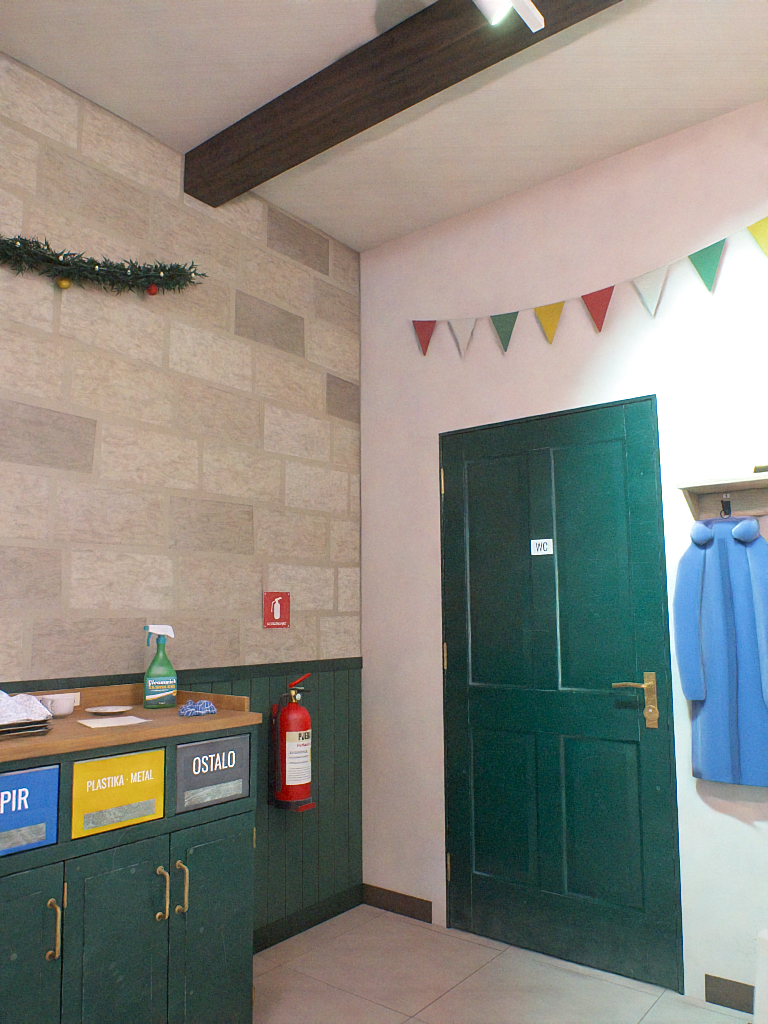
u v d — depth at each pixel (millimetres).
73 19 2222
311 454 3342
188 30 2279
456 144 2870
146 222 2743
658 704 2634
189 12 2207
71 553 2406
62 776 1795
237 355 3045
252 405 3088
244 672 2918
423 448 3385
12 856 1683
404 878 3222
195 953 2039
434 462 3339
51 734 1880
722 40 2322
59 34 2280
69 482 2421
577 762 2799
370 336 3650
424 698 3250
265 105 2620
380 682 3407
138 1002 1889
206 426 2886
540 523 2990
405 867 3225
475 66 2218
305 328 3385
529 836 2890
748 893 2390
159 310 2760
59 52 2356
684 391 2683
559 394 2991
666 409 2717
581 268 2982
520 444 3080
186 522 2776
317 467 3368
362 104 2387
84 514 2452
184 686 2702
